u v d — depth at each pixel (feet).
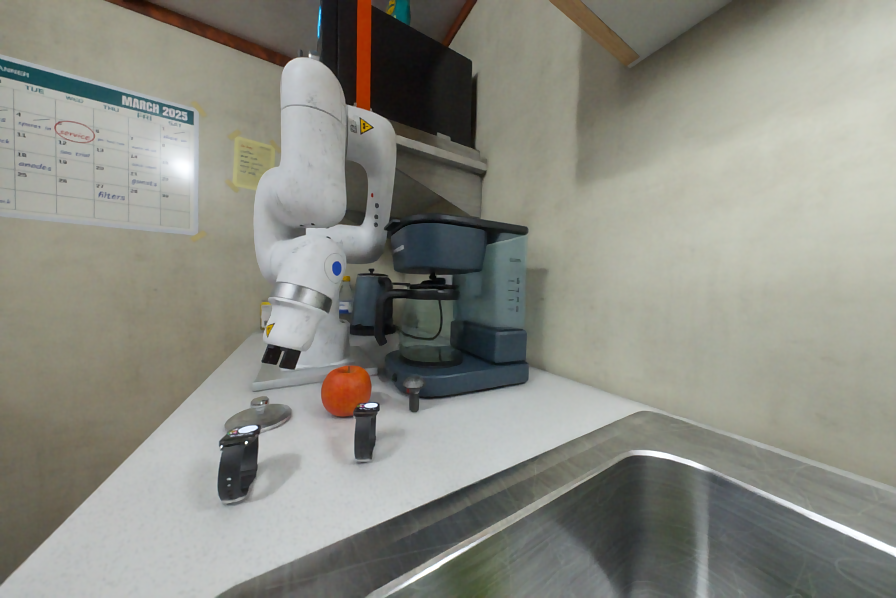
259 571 0.461
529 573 0.591
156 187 2.581
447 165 2.087
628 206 1.263
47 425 2.309
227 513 0.578
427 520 0.559
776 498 0.644
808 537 0.597
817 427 0.802
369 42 1.785
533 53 1.771
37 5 2.184
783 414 0.859
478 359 1.489
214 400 1.151
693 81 1.054
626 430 0.948
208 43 2.727
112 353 2.486
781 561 0.627
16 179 2.170
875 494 0.657
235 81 2.850
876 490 0.665
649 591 0.798
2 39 2.107
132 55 2.465
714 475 0.735
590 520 0.709
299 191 1.007
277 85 3.039
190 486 0.654
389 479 0.692
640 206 1.219
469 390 1.261
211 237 2.808
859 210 0.742
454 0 2.434
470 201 2.212
